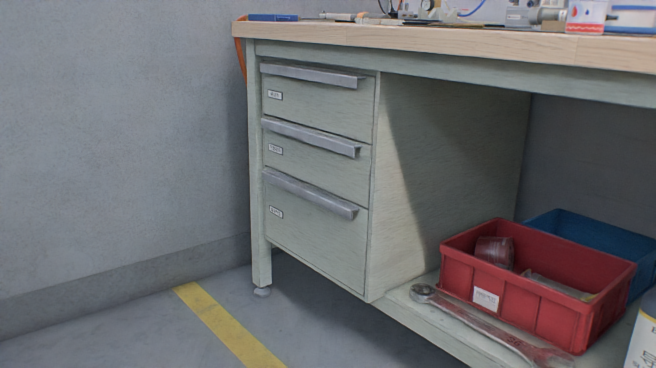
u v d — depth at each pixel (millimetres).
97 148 1326
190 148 1500
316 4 1654
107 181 1366
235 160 1611
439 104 1134
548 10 828
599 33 647
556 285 1139
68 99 1249
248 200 1684
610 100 648
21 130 1199
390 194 1106
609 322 1054
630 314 1106
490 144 1315
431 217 1228
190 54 1423
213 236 1632
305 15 1638
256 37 1234
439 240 1277
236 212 1666
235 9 1475
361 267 1145
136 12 1299
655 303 799
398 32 874
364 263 1134
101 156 1338
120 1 1267
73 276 1371
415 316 1115
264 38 1208
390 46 894
